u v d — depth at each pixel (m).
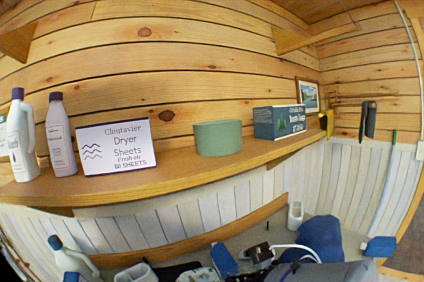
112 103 0.352
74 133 0.288
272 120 0.434
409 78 0.339
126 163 0.253
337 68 0.816
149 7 0.371
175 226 0.454
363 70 0.638
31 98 0.176
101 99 0.333
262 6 0.635
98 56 0.312
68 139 0.207
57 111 0.183
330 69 0.869
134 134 0.260
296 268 0.129
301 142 0.396
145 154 0.272
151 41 0.399
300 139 0.410
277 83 0.681
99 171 0.223
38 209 0.101
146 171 0.262
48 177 0.161
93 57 0.303
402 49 0.328
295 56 0.769
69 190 0.142
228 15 0.531
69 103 0.274
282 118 0.450
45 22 0.147
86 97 0.306
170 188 0.220
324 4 0.606
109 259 0.288
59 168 0.178
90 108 0.315
